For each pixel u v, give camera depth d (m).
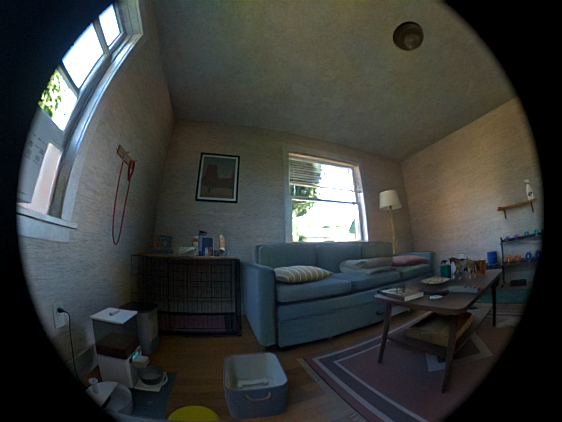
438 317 0.885
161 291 1.700
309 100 2.007
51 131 0.336
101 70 0.617
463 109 1.684
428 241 2.724
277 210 2.326
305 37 1.224
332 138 2.778
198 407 0.489
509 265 1.328
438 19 0.762
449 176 2.363
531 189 1.054
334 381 0.711
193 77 1.566
